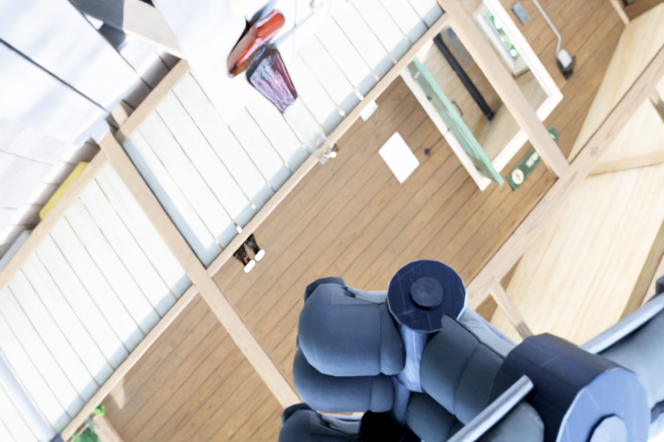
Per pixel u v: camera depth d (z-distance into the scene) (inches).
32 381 149.22
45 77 64.67
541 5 253.46
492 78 156.55
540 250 236.85
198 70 59.19
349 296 4.99
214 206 152.54
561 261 213.59
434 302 4.81
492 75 155.68
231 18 55.40
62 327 149.89
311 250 246.83
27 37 55.37
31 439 149.03
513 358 3.68
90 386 150.23
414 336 4.74
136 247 151.27
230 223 152.75
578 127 254.05
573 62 245.72
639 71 220.63
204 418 243.77
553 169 157.34
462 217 250.60
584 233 206.04
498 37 381.00
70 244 150.18
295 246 246.46
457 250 250.40
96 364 150.38
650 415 3.36
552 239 230.82
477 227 250.97
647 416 3.30
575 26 254.37
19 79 59.80
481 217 251.10
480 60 156.11
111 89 84.32
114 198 150.99
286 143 153.71
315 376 5.43
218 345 244.37
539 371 3.45
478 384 4.47
